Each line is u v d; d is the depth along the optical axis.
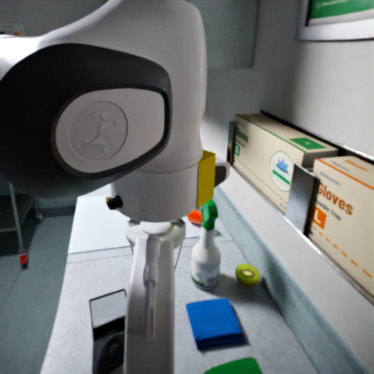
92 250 0.777
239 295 0.643
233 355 0.532
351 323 0.450
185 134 0.212
